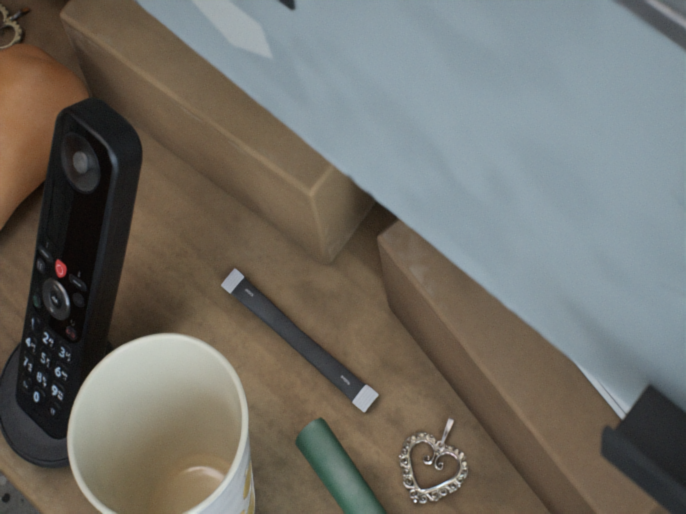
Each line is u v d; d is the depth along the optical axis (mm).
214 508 734
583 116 344
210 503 723
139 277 902
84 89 912
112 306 811
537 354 772
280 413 857
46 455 847
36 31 984
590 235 383
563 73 338
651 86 315
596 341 425
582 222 381
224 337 880
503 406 775
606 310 406
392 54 396
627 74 319
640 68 313
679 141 321
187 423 817
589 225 379
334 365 857
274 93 479
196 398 798
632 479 407
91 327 805
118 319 892
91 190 762
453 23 360
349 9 397
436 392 852
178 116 877
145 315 891
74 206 774
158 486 837
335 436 797
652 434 411
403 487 831
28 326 834
